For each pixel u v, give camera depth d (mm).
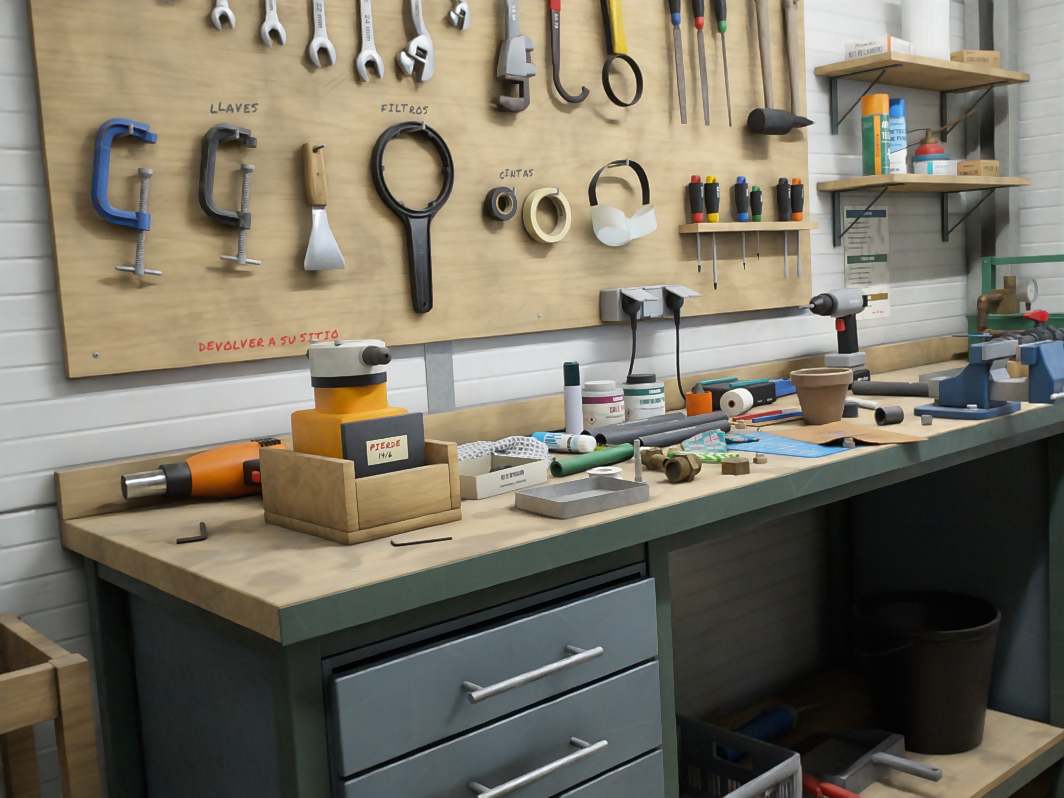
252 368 1764
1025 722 2425
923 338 3111
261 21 1722
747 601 2637
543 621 1331
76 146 1548
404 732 1204
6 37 1503
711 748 2094
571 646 1352
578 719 1378
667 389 2376
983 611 2405
